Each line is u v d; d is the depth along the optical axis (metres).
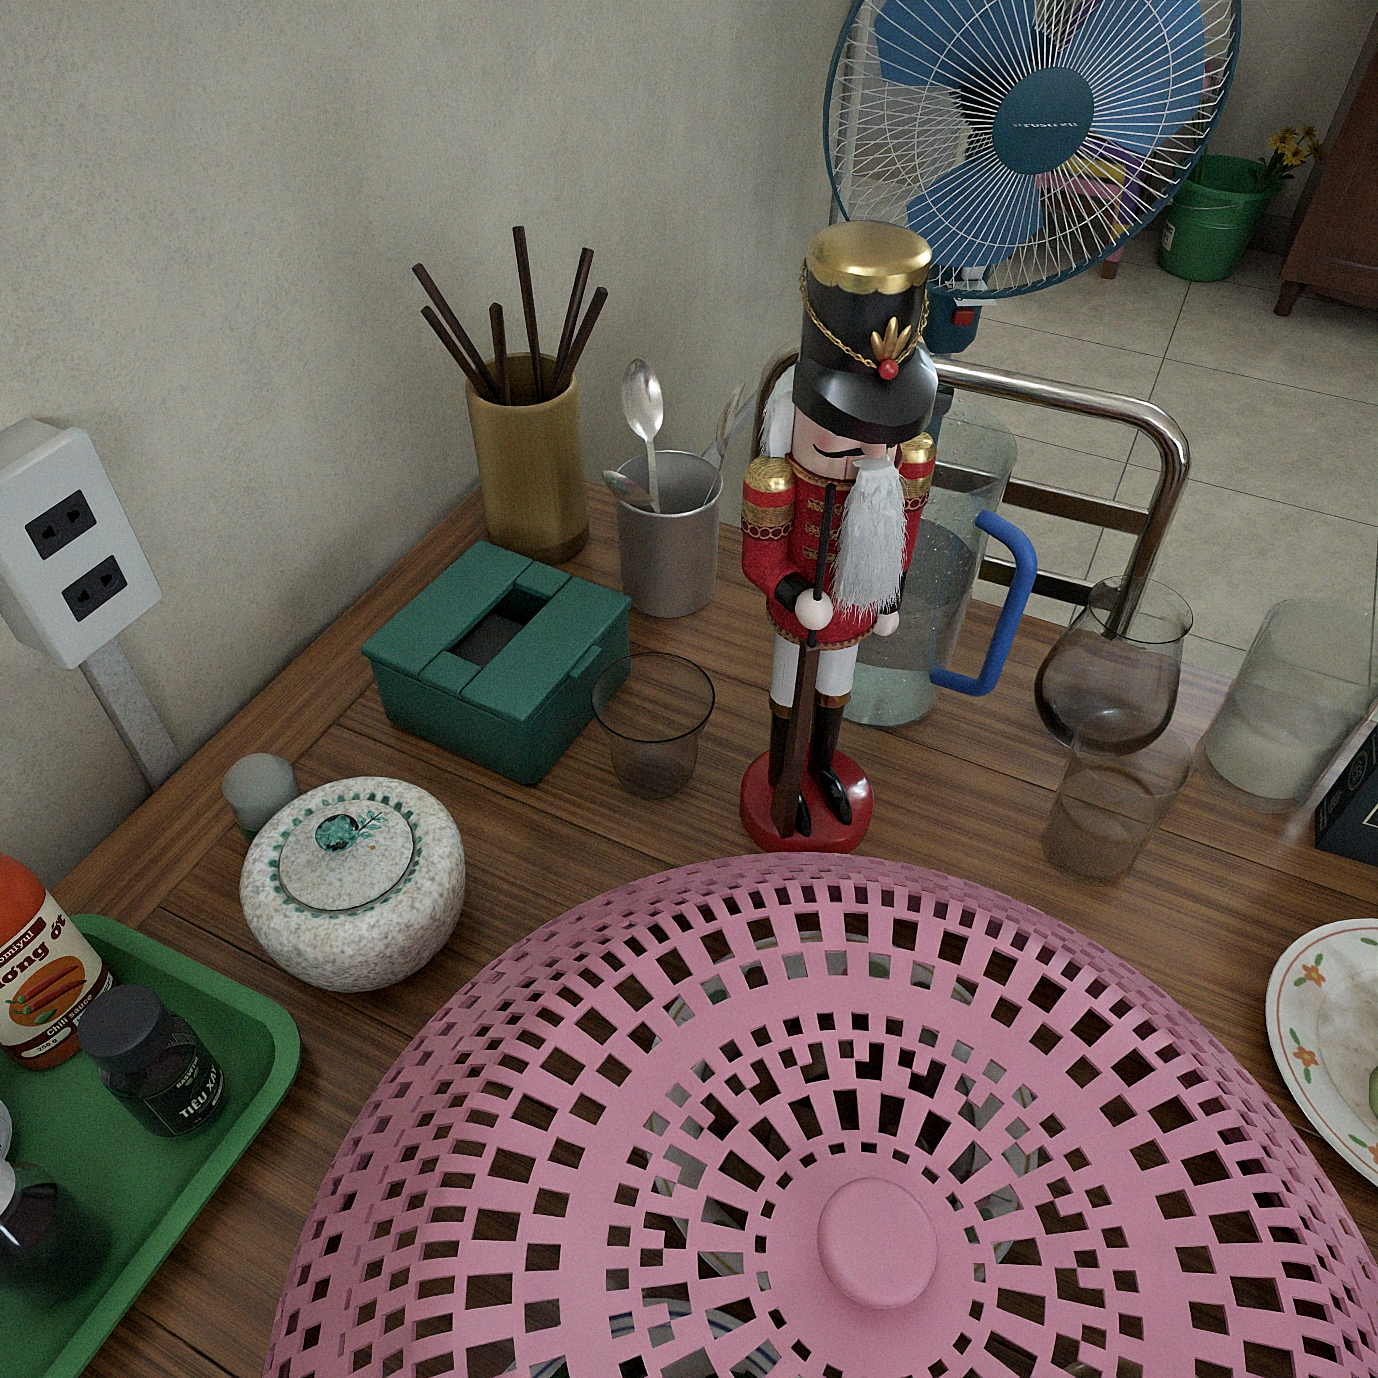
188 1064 0.522
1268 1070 0.587
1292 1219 0.383
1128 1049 0.422
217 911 0.654
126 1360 0.490
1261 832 0.698
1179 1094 0.410
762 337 1.570
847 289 0.434
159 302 0.622
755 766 0.707
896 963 0.448
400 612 0.733
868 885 0.481
